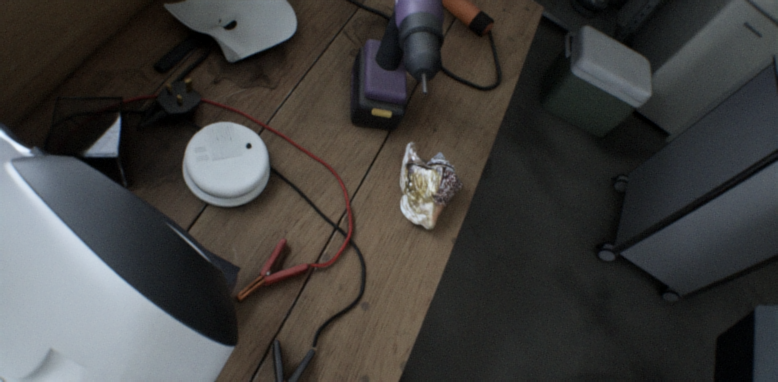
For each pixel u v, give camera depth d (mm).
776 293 2249
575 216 2016
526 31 981
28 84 553
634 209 1900
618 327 1837
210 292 179
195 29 682
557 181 2070
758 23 1835
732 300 2115
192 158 593
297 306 592
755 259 1587
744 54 1961
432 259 679
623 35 2372
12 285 134
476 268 1754
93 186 170
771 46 1878
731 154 1472
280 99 717
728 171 1445
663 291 1951
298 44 775
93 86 630
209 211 609
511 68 912
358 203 681
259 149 628
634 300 1922
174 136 637
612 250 1902
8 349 133
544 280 1824
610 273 1943
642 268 1889
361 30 833
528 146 2106
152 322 155
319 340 582
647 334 1868
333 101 746
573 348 1733
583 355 1733
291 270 591
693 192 1573
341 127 729
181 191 608
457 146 783
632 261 1885
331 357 577
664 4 2607
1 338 132
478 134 809
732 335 1293
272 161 668
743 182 1393
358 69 729
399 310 631
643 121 2469
